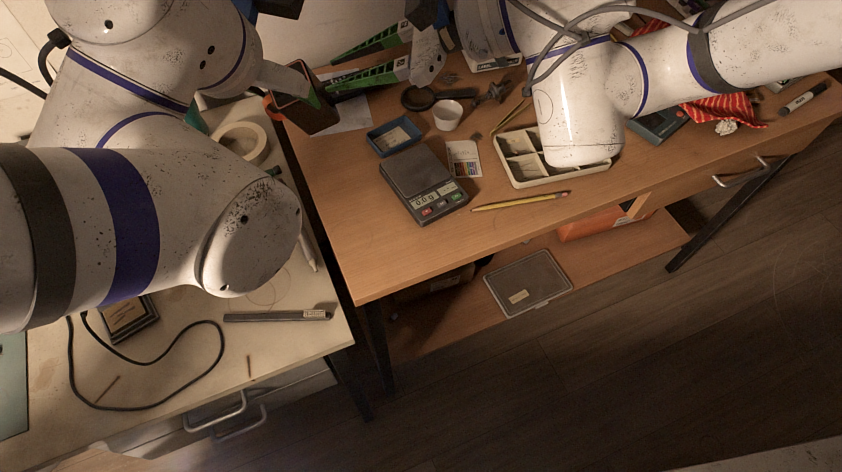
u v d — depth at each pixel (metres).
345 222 0.792
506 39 0.552
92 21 0.321
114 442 0.708
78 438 0.642
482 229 0.778
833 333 1.447
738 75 0.476
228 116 0.956
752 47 0.442
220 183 0.318
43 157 0.238
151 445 0.783
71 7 0.321
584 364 1.419
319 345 0.703
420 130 0.896
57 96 0.364
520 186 0.808
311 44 0.968
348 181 0.837
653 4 1.087
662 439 1.305
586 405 1.358
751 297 1.517
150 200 0.271
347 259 0.755
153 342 0.711
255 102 0.975
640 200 0.887
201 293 0.752
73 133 0.356
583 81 0.528
